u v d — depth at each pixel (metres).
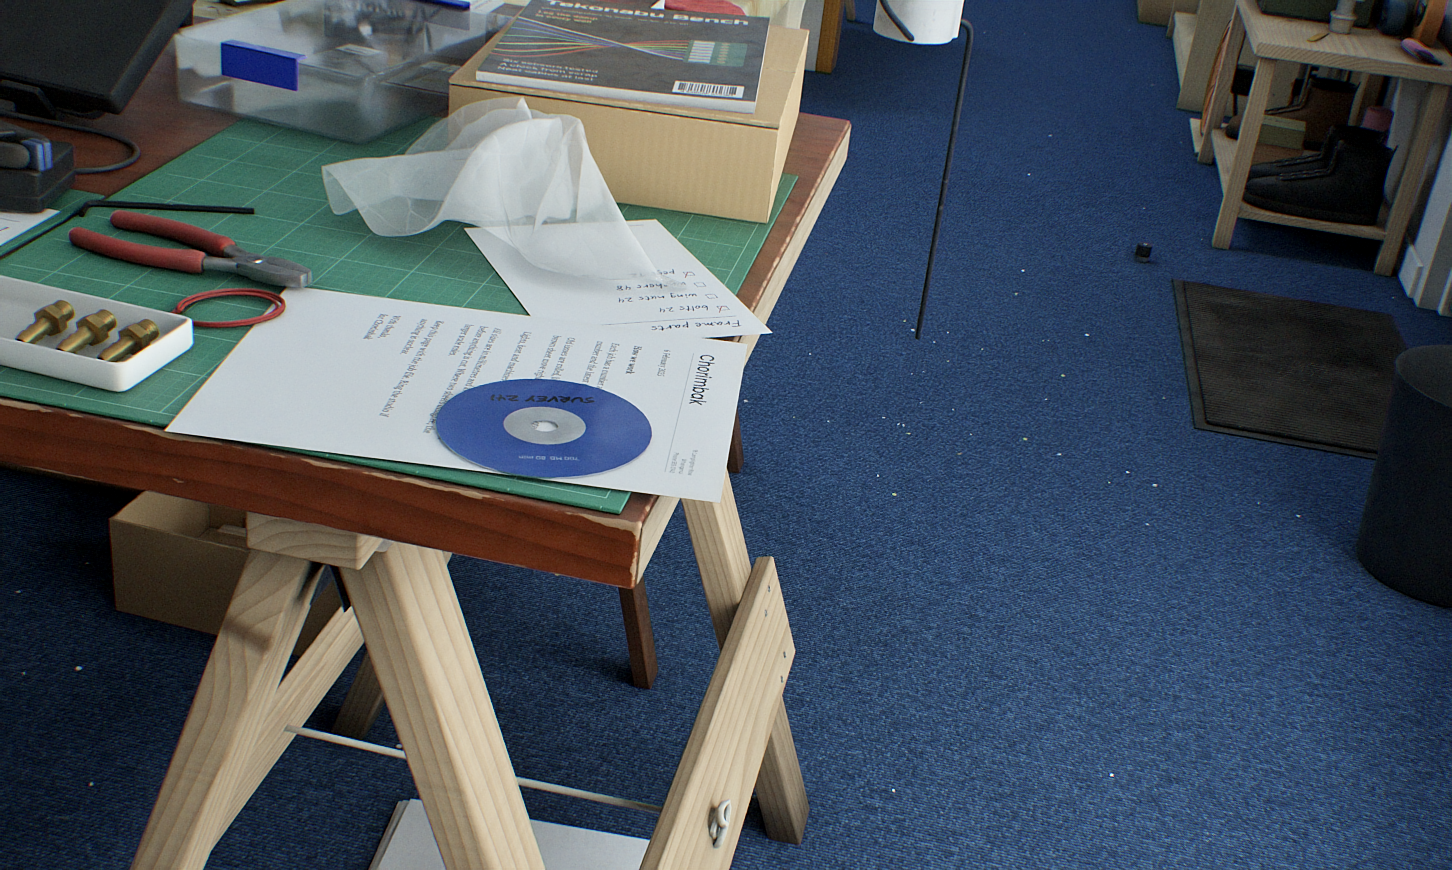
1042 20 5.612
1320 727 2.091
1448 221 3.405
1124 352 3.109
